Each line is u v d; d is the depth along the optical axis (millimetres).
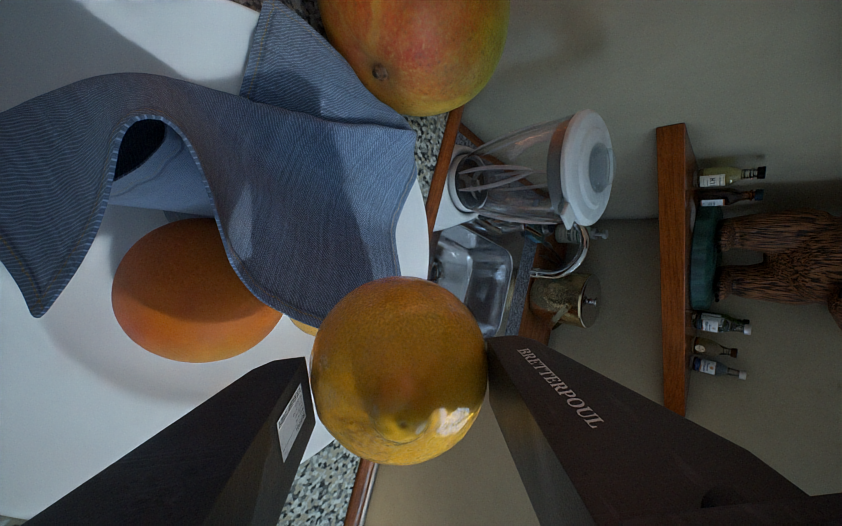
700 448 61
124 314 146
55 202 111
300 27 202
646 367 950
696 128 605
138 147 148
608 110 615
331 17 210
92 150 104
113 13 151
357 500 312
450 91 235
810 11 378
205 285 146
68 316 163
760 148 615
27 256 109
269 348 238
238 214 149
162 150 123
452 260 998
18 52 135
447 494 1282
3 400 143
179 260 145
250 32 188
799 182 684
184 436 76
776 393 768
